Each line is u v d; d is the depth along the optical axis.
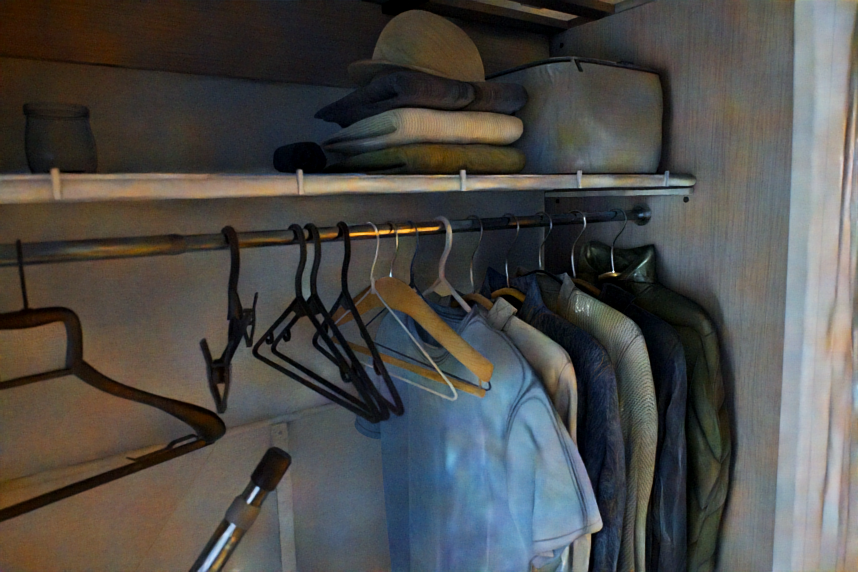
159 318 0.977
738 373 1.077
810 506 0.776
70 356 0.656
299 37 1.028
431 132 0.797
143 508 0.997
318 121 1.098
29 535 0.905
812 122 0.720
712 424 1.014
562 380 0.813
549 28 1.306
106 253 0.650
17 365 0.872
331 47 1.063
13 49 0.802
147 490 0.997
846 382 0.779
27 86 0.841
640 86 1.013
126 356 0.955
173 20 0.911
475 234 1.346
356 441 1.225
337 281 1.158
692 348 1.048
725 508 1.129
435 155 0.791
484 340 0.839
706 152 1.082
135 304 0.954
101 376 0.684
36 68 0.845
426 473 0.990
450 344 0.776
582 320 0.969
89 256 0.642
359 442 1.230
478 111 0.879
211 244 0.715
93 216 0.906
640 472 0.928
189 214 0.986
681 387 0.933
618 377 0.936
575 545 0.836
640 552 0.949
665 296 1.073
